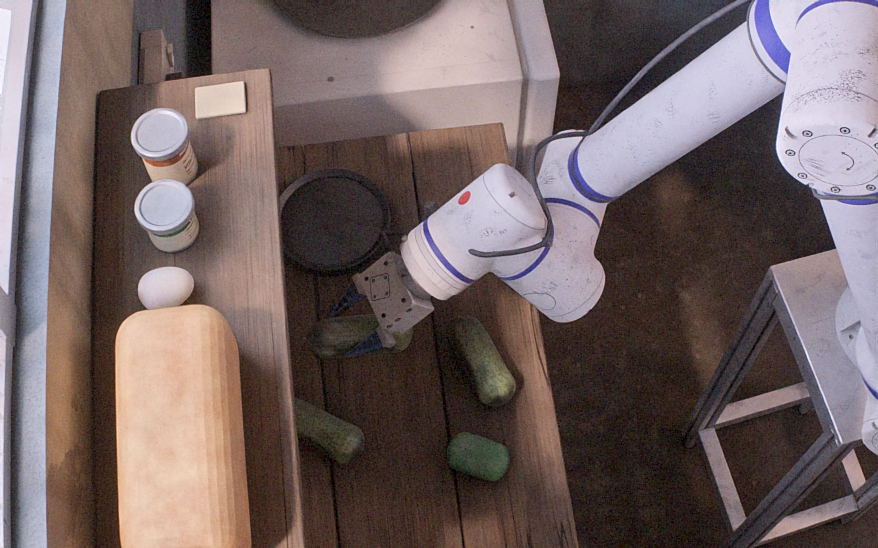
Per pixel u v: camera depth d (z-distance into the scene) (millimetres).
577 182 1478
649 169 1392
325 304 1716
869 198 1005
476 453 1573
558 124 2861
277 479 1057
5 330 947
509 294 1717
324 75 1897
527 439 1613
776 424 2486
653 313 2618
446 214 1422
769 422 2489
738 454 2457
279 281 1152
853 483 2275
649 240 2706
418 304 1460
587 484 2437
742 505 2403
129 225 1186
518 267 1432
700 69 1241
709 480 2432
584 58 2817
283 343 1121
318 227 1757
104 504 1047
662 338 2589
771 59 1129
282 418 1085
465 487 1583
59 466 961
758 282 2649
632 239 2708
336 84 1888
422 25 1942
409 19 1945
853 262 1148
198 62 2128
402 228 1772
